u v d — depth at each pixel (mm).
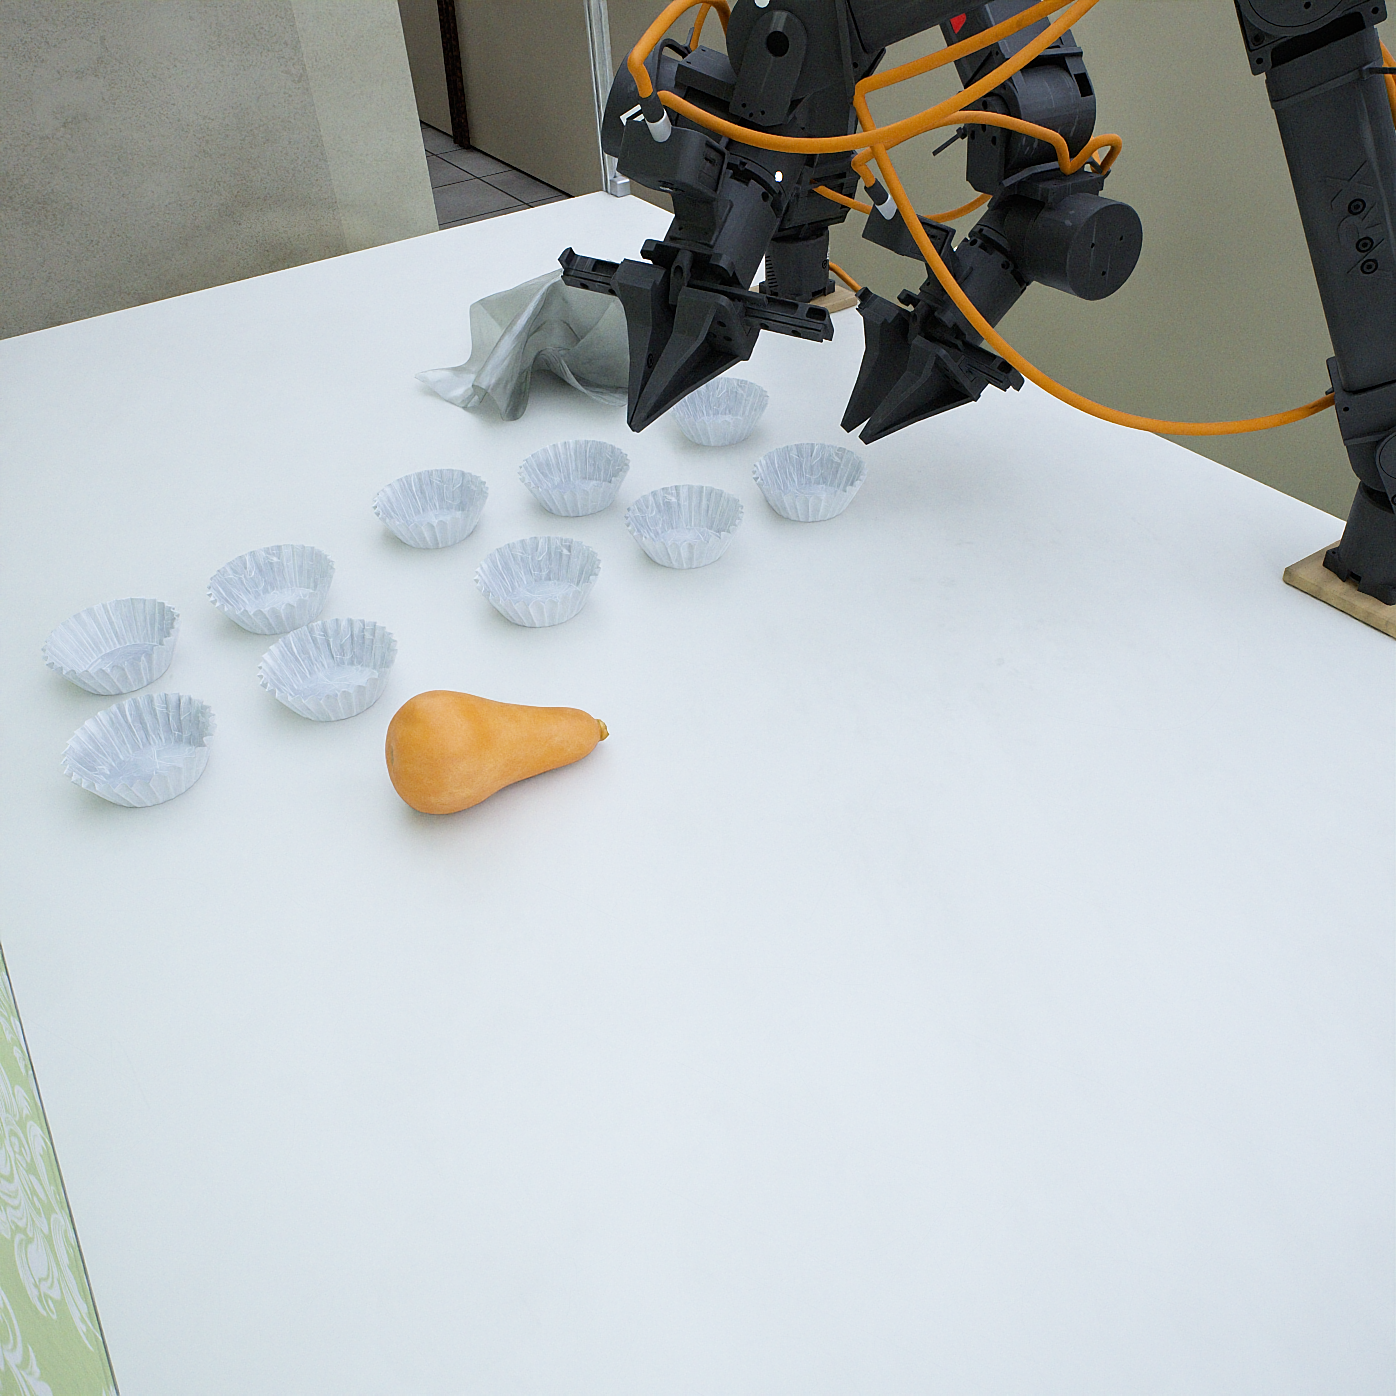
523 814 667
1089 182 810
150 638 809
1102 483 907
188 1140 523
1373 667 726
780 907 607
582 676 759
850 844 637
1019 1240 471
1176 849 623
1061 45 807
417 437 1022
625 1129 517
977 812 650
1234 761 670
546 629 800
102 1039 566
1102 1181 488
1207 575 808
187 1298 471
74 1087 547
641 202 1470
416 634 803
